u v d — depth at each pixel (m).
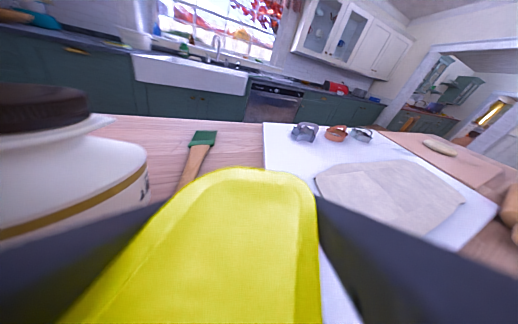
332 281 0.108
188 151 0.219
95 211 0.088
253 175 0.061
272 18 1.703
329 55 1.727
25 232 0.069
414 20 2.095
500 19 1.355
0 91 0.063
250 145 0.275
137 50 1.078
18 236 0.068
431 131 3.581
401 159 0.344
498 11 1.378
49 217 0.072
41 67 0.851
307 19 1.428
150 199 0.143
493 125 1.249
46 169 0.073
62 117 0.071
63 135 0.072
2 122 0.058
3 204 0.064
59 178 0.075
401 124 2.827
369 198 0.194
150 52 1.154
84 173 0.082
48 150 0.074
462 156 0.525
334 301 0.099
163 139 0.230
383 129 1.973
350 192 0.196
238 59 1.672
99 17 1.152
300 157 0.254
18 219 0.065
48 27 0.952
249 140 0.291
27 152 0.068
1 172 0.065
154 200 0.143
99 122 0.086
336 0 1.431
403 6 1.874
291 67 1.943
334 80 2.315
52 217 0.073
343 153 0.309
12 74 0.827
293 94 1.548
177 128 0.268
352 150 0.335
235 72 1.612
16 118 0.060
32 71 0.847
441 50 1.729
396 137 0.545
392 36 1.897
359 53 1.861
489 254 0.181
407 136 0.603
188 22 1.441
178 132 0.257
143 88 1.076
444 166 0.389
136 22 1.229
